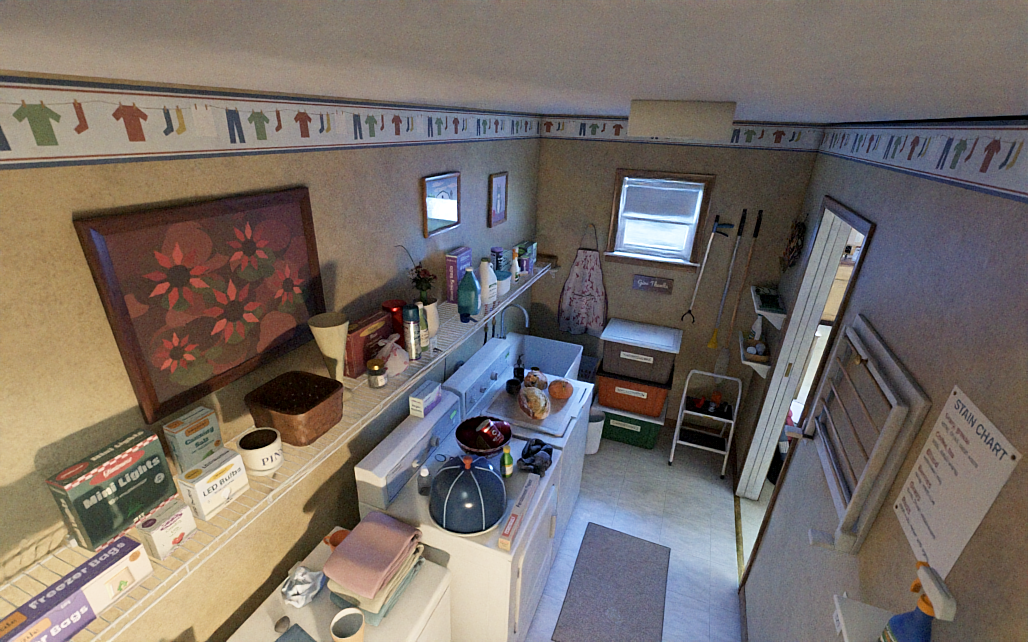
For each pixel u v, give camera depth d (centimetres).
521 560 189.8
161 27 33.3
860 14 21.9
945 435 108.7
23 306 94.2
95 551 106.0
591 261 375.1
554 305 407.3
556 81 65.1
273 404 153.8
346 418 199.2
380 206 193.6
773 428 307.9
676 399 399.1
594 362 408.9
